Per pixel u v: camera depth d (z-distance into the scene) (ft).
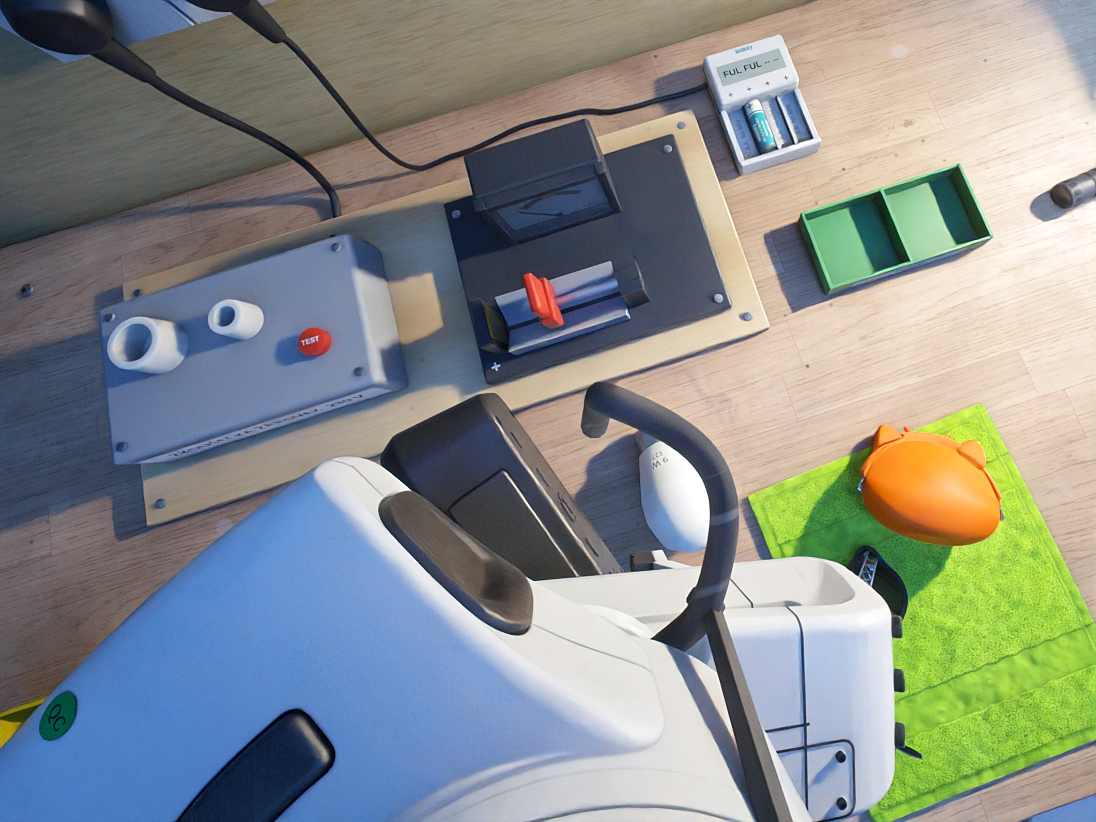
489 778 0.250
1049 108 1.783
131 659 0.264
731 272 1.669
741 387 1.638
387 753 0.255
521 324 1.620
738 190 1.765
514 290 1.642
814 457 1.589
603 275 1.602
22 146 1.532
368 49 1.579
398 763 0.254
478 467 0.745
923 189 1.732
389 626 0.270
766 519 1.545
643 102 1.823
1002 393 1.606
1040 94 1.794
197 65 1.465
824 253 1.702
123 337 1.461
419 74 1.721
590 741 0.261
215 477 1.601
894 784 1.404
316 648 0.266
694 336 1.634
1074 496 1.542
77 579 1.596
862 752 0.510
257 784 0.247
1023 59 1.821
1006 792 1.405
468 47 1.681
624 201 1.687
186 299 1.541
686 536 1.381
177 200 1.830
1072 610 1.470
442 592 0.279
